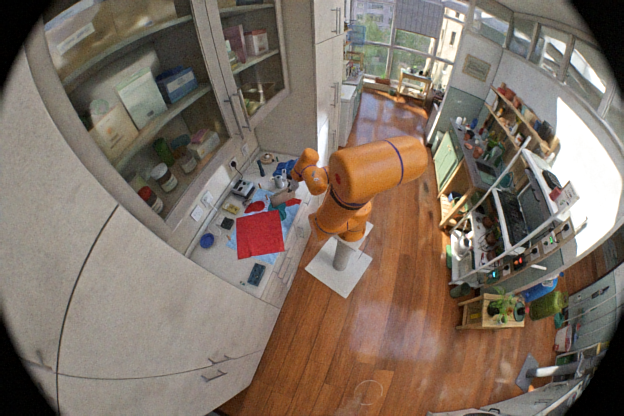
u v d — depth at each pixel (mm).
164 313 357
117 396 137
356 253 1945
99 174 272
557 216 502
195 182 618
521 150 886
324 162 1829
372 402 1072
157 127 431
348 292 1716
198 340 501
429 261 1837
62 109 128
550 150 723
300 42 827
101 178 279
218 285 595
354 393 1149
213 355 600
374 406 1043
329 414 1033
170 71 454
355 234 1150
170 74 463
